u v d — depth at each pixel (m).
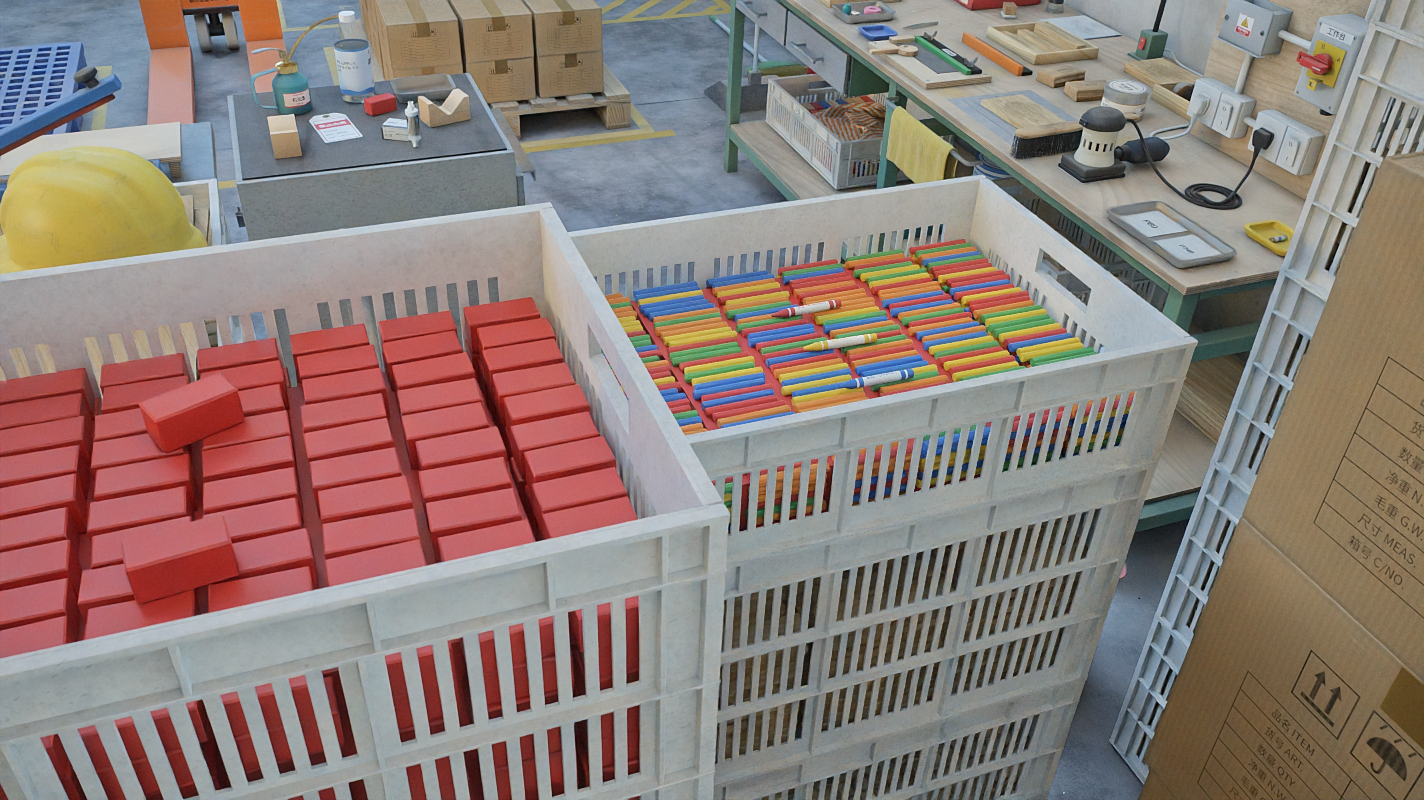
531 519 0.845
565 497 0.792
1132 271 2.920
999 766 1.548
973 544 1.269
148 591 0.697
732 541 1.134
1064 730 1.550
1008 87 2.951
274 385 0.888
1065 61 3.117
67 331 0.891
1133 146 2.531
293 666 0.623
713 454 1.060
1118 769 2.237
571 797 0.779
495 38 4.360
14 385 0.878
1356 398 0.978
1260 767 1.165
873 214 1.471
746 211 1.404
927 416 1.130
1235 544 1.141
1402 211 0.905
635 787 0.792
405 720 0.702
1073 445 1.233
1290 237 2.306
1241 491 1.830
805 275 1.442
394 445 0.881
